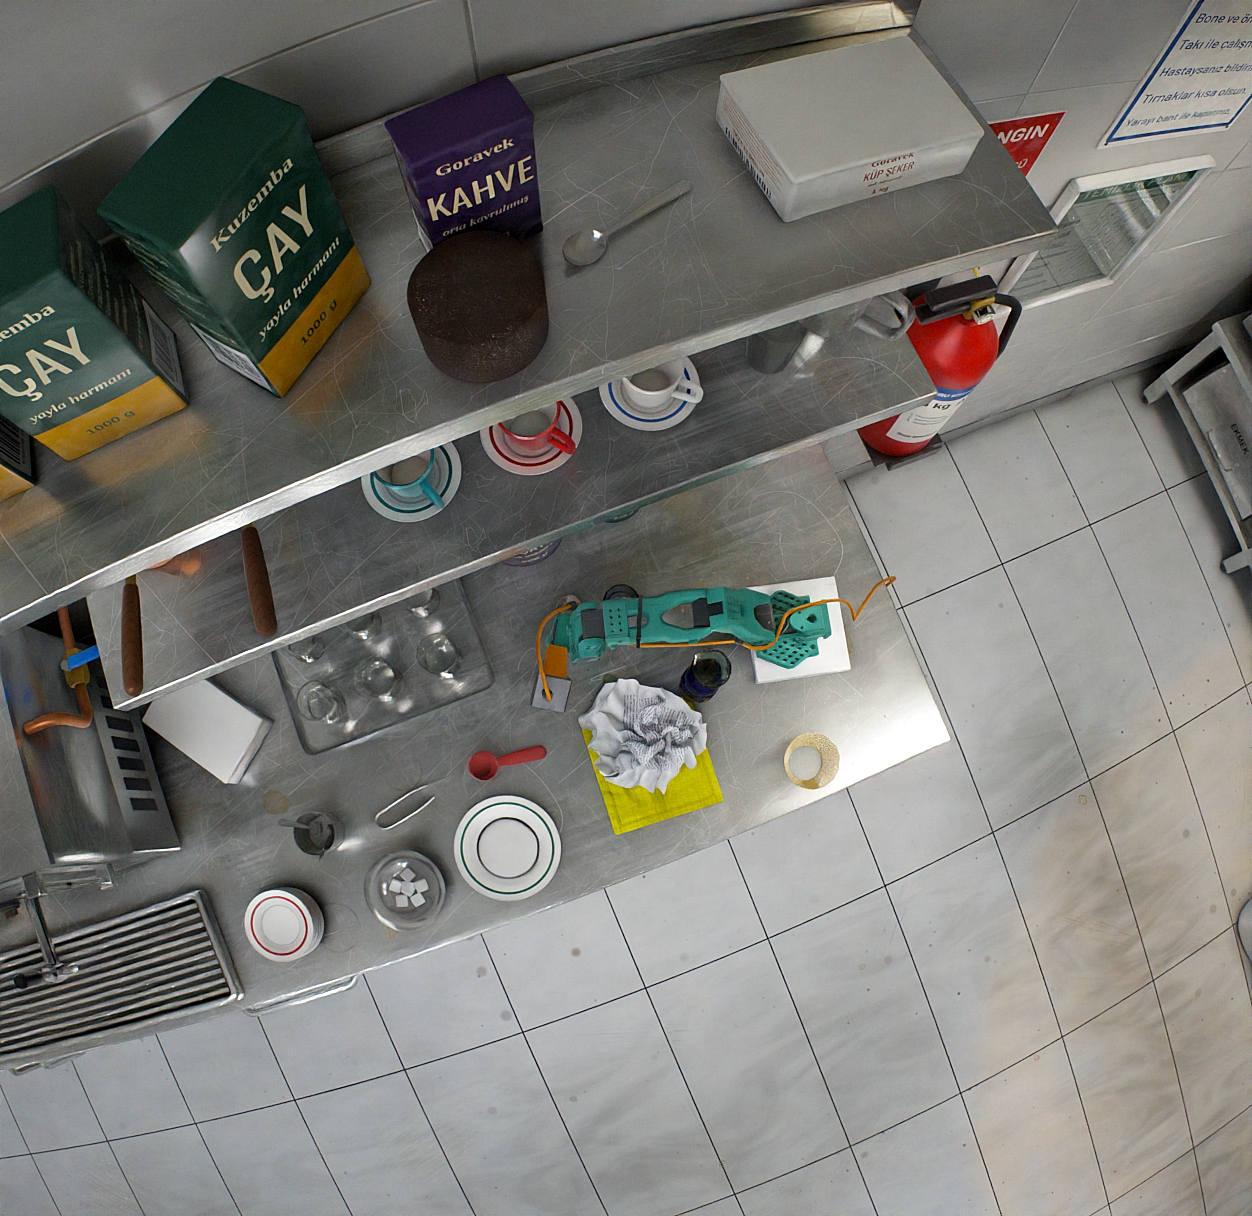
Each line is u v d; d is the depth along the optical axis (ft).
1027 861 7.098
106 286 1.614
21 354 1.533
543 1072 6.811
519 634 4.548
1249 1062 6.646
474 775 4.390
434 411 2.011
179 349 2.051
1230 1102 6.573
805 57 2.001
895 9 2.161
